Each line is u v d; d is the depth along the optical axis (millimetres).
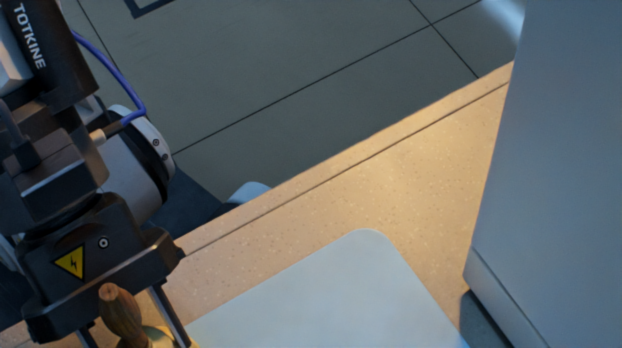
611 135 449
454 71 1858
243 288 749
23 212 596
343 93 1837
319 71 1867
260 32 1924
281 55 1891
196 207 1515
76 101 597
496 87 847
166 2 1976
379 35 1912
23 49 593
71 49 595
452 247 763
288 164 1754
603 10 408
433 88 1837
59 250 620
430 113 833
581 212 512
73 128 613
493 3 1951
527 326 656
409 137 820
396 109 1813
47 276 619
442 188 792
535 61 483
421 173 801
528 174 550
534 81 494
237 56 1893
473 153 810
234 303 740
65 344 726
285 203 790
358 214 782
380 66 1869
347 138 1781
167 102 1837
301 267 755
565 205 525
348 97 1831
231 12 1956
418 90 1836
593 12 416
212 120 1811
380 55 1884
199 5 1969
